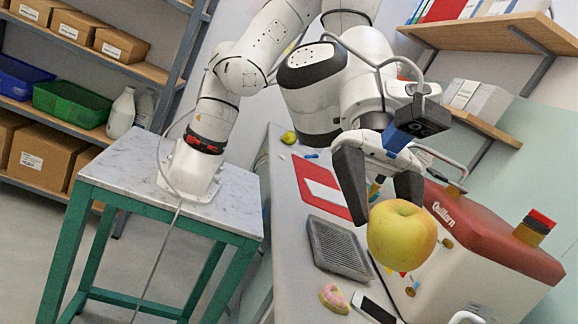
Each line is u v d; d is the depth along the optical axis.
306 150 1.665
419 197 0.375
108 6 1.606
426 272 0.667
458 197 0.772
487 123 0.919
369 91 0.400
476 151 1.117
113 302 1.263
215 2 1.593
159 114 1.491
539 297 0.667
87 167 0.720
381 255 0.307
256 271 0.873
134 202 0.731
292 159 1.393
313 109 0.485
